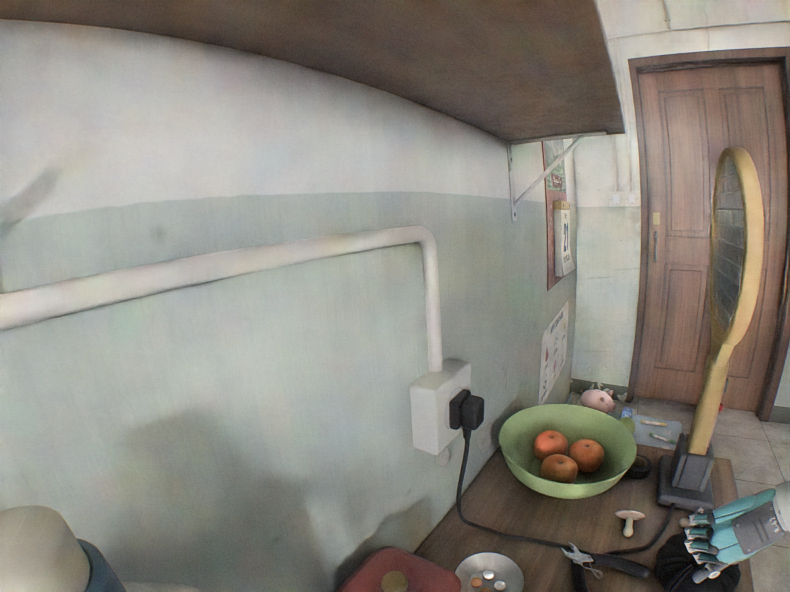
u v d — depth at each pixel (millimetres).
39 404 128
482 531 439
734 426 1432
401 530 393
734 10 1056
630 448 467
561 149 926
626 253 1812
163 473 180
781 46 964
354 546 324
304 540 270
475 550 408
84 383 147
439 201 400
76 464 141
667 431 979
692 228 1596
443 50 226
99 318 153
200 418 200
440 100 344
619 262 1850
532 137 531
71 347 142
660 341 1838
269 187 229
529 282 701
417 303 378
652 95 1551
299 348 260
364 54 227
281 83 226
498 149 539
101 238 151
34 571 57
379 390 338
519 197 580
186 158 182
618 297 1892
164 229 178
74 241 140
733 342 320
